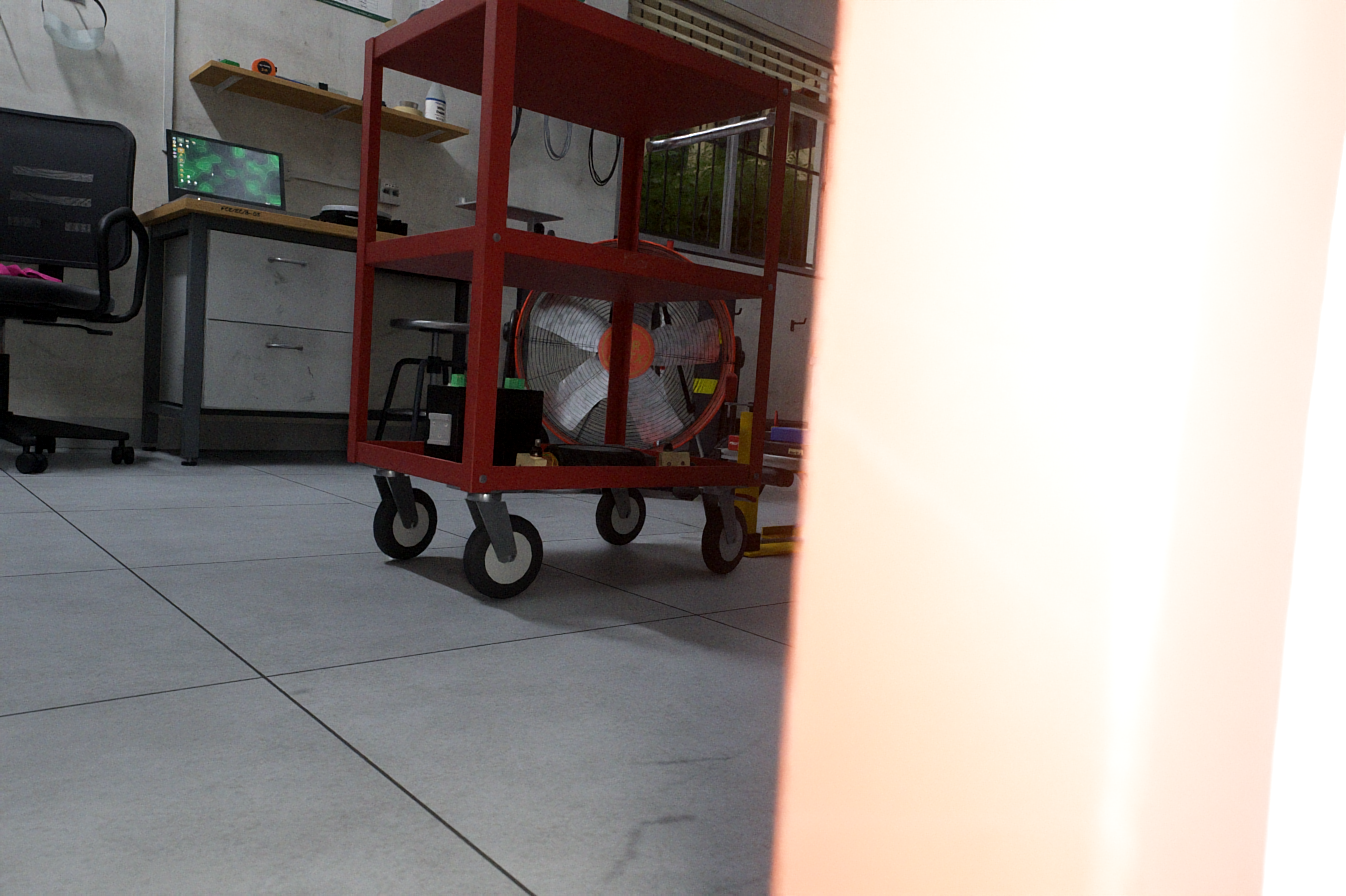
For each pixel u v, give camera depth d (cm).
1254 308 8.8
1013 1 9.0
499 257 128.0
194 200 270.2
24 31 292.8
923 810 9.6
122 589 130.3
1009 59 9.0
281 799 71.0
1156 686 8.2
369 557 162.9
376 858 63.4
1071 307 8.5
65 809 67.7
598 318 289.2
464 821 69.3
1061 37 8.6
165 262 312.5
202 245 277.1
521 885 61.2
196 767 75.6
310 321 297.5
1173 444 8.0
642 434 293.8
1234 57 8.0
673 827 70.5
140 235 273.4
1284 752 10.9
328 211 313.1
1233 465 8.9
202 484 241.8
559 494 272.4
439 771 77.6
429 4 373.9
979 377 9.2
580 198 427.7
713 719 94.1
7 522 173.6
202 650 105.5
